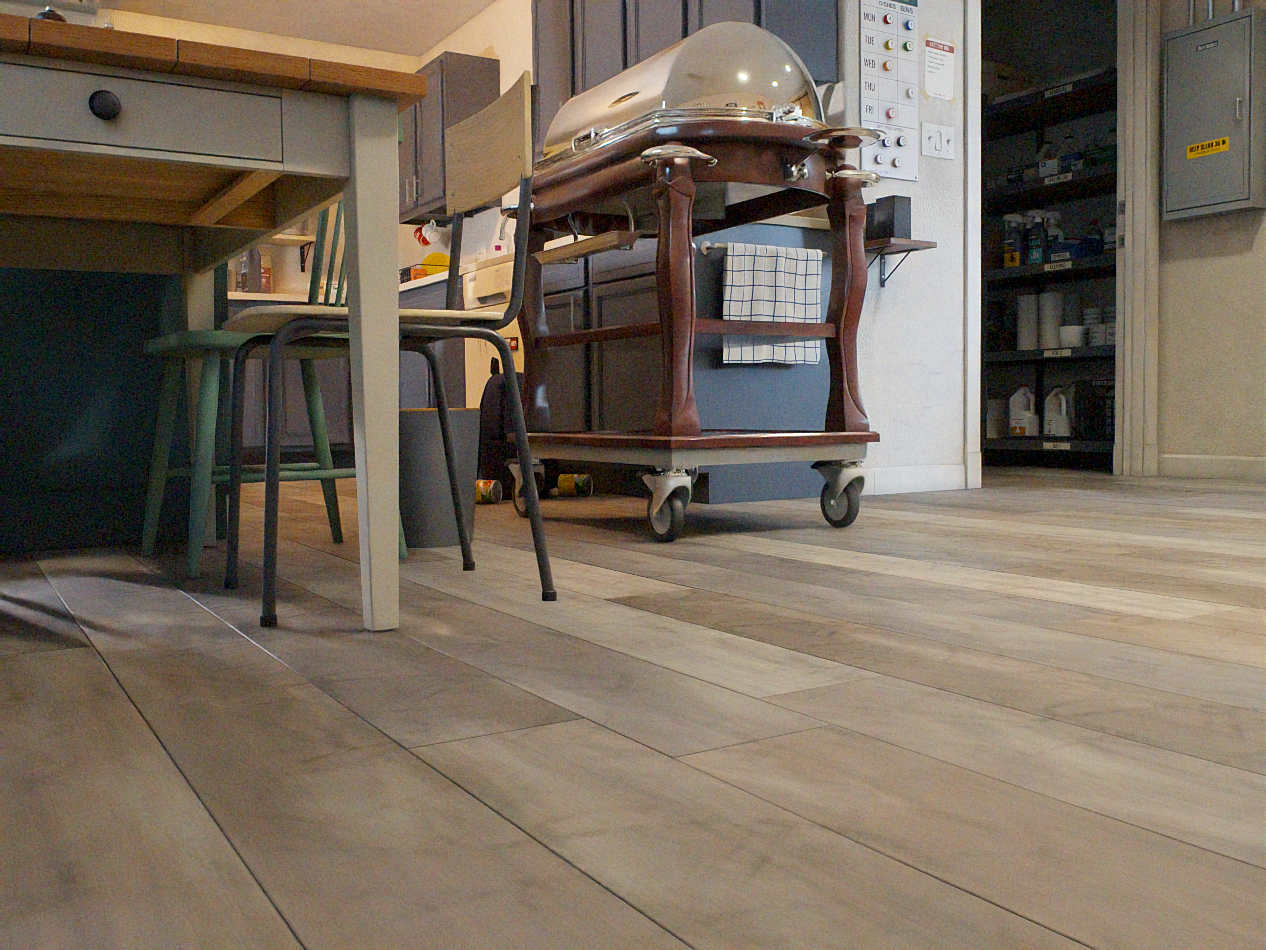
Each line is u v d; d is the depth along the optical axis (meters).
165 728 1.071
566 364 4.108
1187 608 1.639
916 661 1.320
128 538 2.605
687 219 2.471
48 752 0.997
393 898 0.690
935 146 3.936
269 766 0.953
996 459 6.137
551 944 0.629
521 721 1.085
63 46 1.264
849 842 0.772
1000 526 2.785
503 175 1.862
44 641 1.492
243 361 1.915
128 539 2.605
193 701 1.172
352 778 0.920
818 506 3.417
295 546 2.544
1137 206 4.611
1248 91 4.198
